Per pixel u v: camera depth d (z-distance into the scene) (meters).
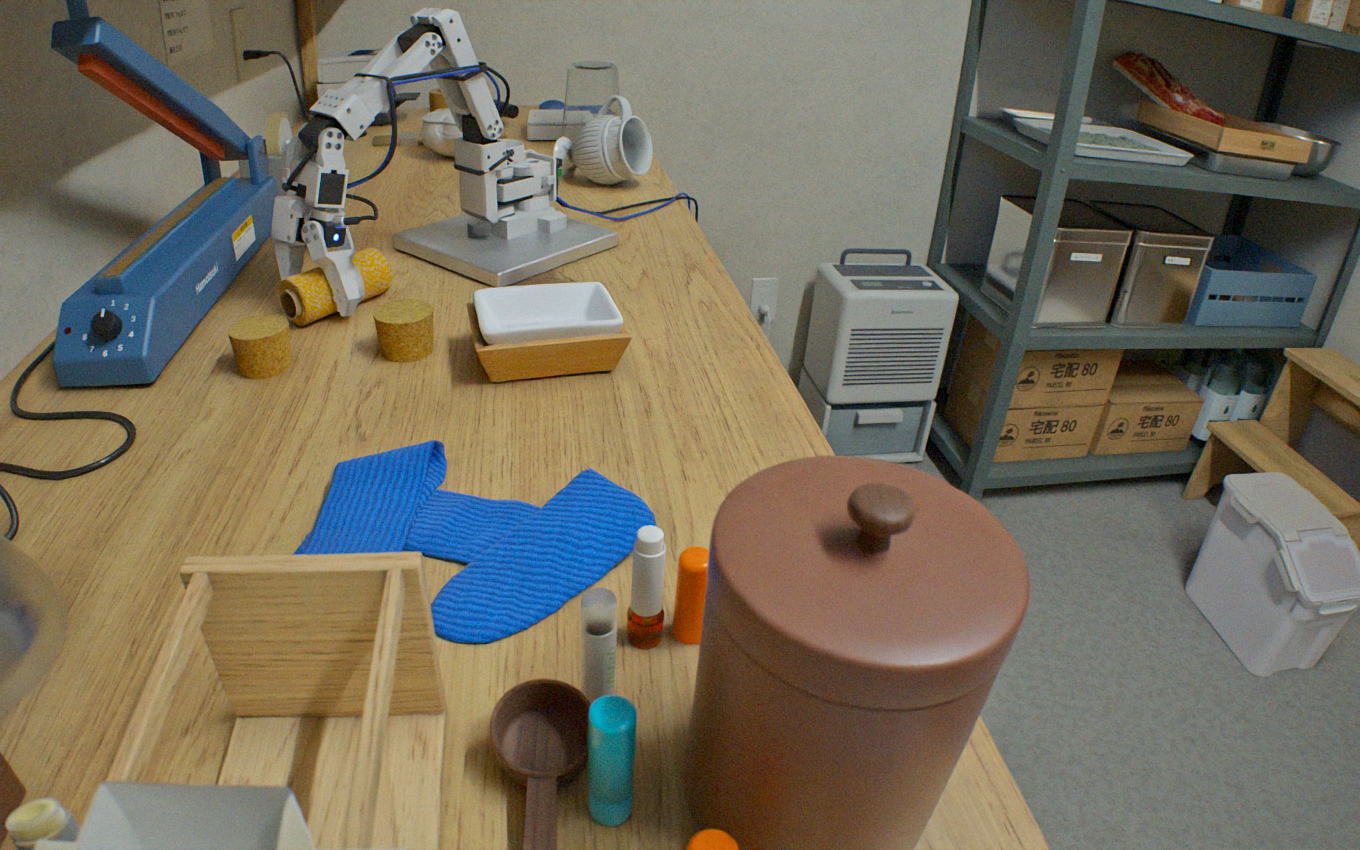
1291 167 1.580
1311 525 1.390
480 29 1.653
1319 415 1.874
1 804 0.284
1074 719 1.359
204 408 0.594
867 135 1.876
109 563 0.438
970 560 0.262
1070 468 1.922
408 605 0.321
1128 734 1.322
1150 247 1.654
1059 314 1.712
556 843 0.299
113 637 0.390
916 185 1.955
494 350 0.615
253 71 1.308
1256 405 1.961
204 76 1.093
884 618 0.238
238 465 0.532
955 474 2.046
